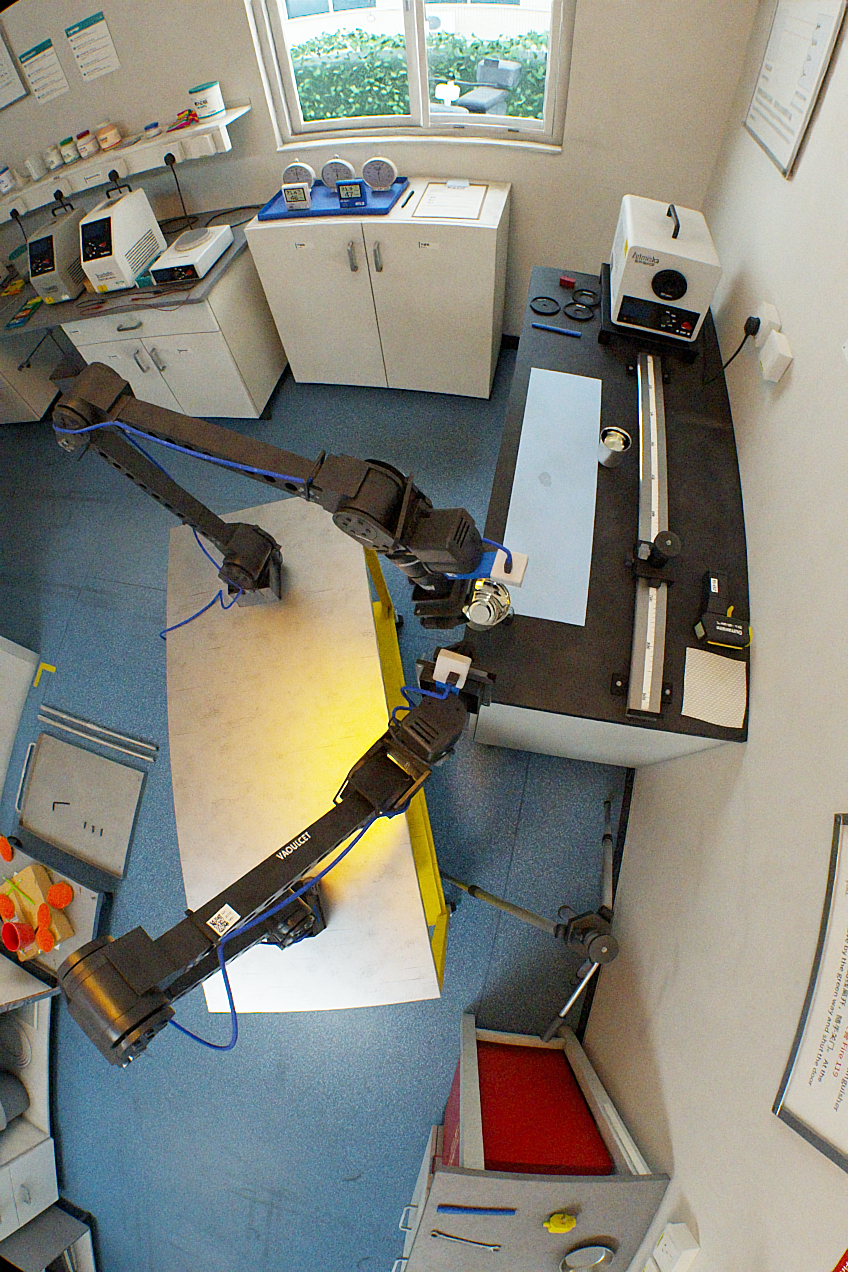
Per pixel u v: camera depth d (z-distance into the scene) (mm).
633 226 988
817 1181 281
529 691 960
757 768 850
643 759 1384
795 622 807
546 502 1090
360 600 992
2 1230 538
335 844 516
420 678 678
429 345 1894
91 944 299
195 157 1220
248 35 911
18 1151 870
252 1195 1128
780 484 907
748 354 1071
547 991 1434
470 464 2086
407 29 957
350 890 819
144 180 1498
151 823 1645
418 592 685
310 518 1057
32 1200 782
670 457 1130
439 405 2202
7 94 845
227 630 981
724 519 1072
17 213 1300
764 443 987
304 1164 1200
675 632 988
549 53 1001
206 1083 1312
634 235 971
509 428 1164
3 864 1461
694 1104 627
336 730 912
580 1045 1228
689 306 1071
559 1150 736
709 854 952
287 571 1018
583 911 1521
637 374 1213
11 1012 1262
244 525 824
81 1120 1190
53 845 1581
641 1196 530
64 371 2139
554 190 1483
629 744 1196
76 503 2134
